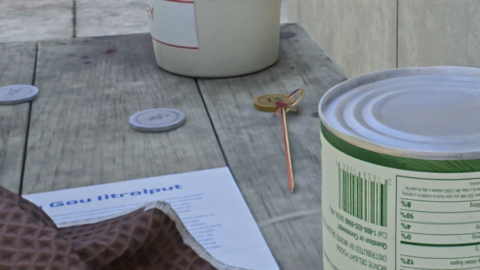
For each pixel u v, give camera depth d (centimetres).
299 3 131.5
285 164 48.1
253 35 60.6
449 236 25.0
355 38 104.2
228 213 42.4
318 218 42.5
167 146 49.9
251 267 38.0
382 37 94.1
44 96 56.7
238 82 60.2
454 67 31.0
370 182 25.0
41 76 59.9
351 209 25.7
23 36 263.2
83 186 44.9
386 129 26.1
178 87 58.9
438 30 78.2
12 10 289.7
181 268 36.5
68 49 65.9
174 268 36.2
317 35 122.6
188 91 58.3
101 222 39.5
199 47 59.5
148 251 34.6
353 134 25.6
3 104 55.1
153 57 64.4
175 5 58.4
